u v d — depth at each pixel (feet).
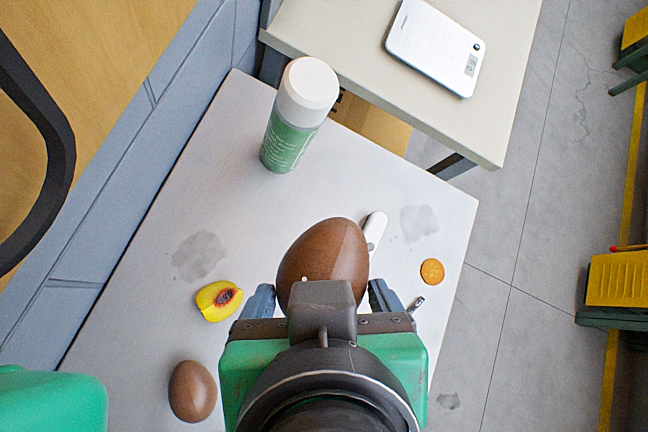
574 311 5.996
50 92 0.616
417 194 2.075
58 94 0.637
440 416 4.852
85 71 0.680
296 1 2.150
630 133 7.455
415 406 0.413
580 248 6.331
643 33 7.117
